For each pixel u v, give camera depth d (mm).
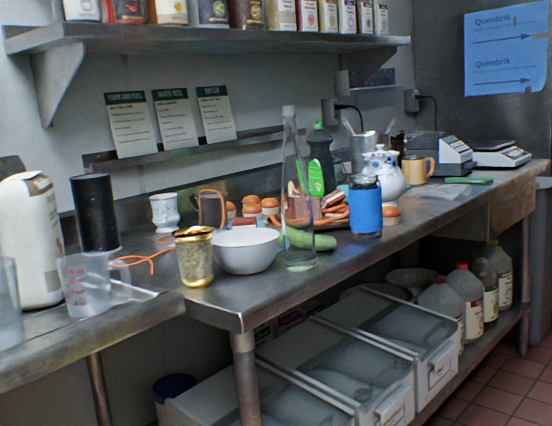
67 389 1502
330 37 1774
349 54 2307
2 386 739
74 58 1197
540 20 2372
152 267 1188
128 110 1558
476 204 1632
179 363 1801
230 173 1901
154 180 1661
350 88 2291
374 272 2712
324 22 1860
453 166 1956
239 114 1909
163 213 1500
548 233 2347
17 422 1404
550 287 2487
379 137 1991
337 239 1293
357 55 2282
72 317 954
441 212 1468
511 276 2238
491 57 2551
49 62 1278
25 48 1224
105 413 1496
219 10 1472
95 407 1493
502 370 2281
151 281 1106
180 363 1804
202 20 1458
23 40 1222
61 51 1229
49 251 990
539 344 2471
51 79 1290
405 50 2753
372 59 2238
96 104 1494
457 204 1545
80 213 1321
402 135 2252
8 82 1314
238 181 1891
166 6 1355
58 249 1037
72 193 1325
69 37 1113
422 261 3049
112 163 1490
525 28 2423
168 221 1503
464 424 1947
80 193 1306
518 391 2120
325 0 1847
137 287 1018
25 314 989
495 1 2484
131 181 1600
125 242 1450
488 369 2299
